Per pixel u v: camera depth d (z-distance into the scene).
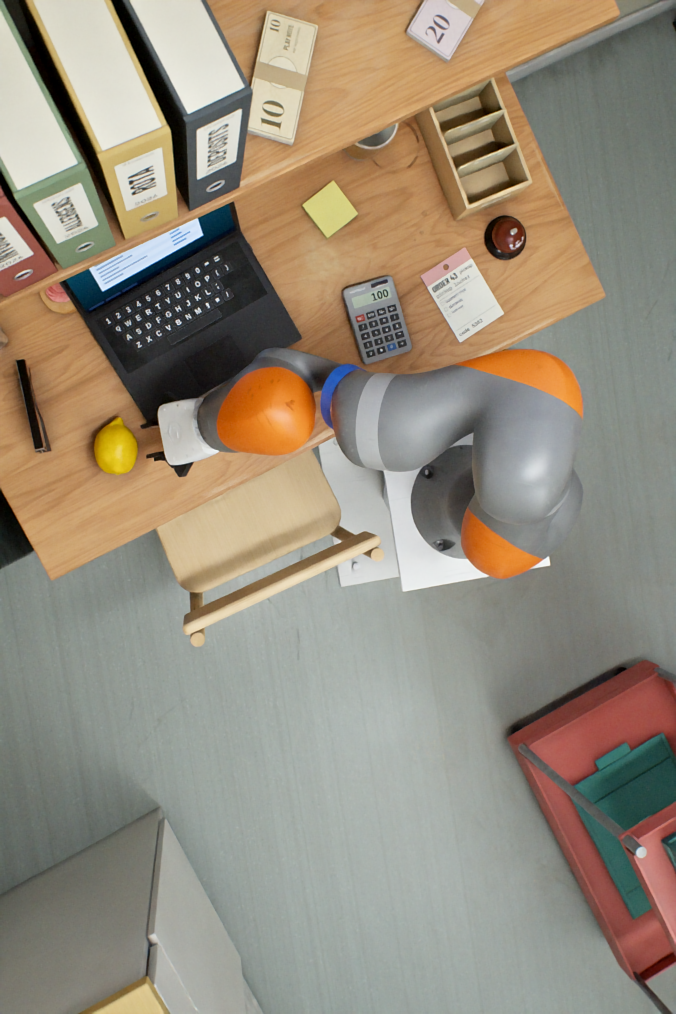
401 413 1.241
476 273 1.819
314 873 2.565
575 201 2.620
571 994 2.695
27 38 1.145
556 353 2.626
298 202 1.764
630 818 2.475
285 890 2.554
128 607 2.464
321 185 1.769
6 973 1.944
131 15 0.885
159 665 2.481
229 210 1.649
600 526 2.663
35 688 2.434
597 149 2.625
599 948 2.703
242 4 1.203
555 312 1.850
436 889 2.621
